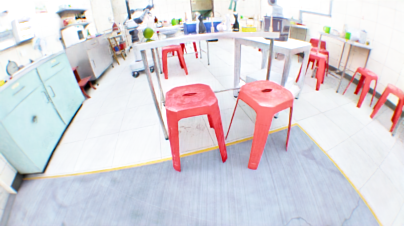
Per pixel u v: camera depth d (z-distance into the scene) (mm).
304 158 918
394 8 657
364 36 1382
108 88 2176
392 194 466
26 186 710
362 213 490
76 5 1972
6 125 513
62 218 596
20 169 719
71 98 1490
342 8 1552
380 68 1280
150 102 1676
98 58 2400
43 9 1088
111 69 3117
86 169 945
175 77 2218
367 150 835
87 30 2572
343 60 1959
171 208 740
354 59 1725
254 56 2933
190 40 758
